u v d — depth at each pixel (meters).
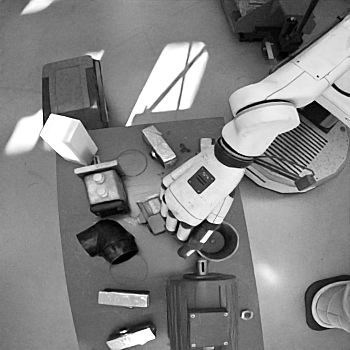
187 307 0.622
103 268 0.801
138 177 0.876
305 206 1.631
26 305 1.440
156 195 0.817
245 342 0.747
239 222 0.845
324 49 0.378
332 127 1.480
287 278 1.518
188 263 0.811
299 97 0.389
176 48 1.913
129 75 1.844
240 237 0.833
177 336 0.622
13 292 1.457
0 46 1.928
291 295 1.491
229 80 1.847
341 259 1.547
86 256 0.809
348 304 1.148
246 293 0.789
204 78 1.847
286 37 1.588
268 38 1.759
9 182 1.635
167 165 0.855
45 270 1.503
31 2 2.073
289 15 1.413
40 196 1.617
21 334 1.387
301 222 1.605
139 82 1.829
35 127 1.734
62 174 0.874
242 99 0.398
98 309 0.768
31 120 1.747
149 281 0.795
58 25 1.979
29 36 1.950
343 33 0.370
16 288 1.465
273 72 0.412
